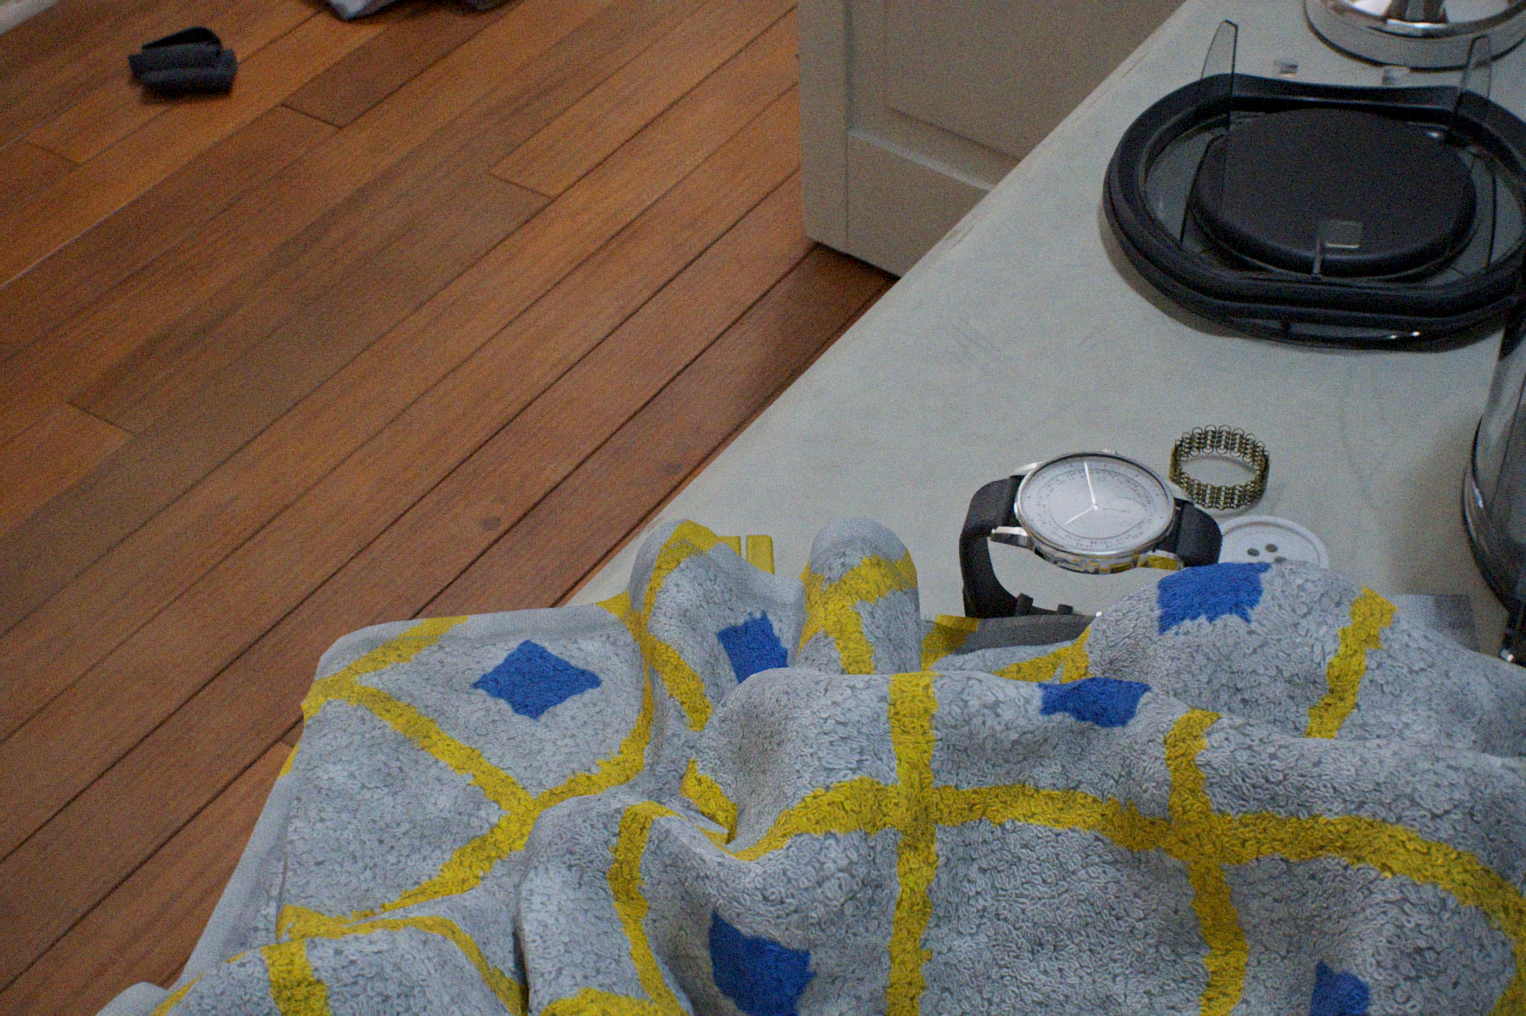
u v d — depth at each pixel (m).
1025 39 1.762
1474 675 0.381
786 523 0.488
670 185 2.145
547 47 2.331
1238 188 0.550
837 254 2.057
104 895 1.549
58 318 2.020
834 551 0.417
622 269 2.050
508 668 0.442
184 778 1.622
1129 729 0.343
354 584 1.762
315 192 2.153
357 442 1.885
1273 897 0.323
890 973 0.345
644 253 2.067
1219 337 0.530
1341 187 0.549
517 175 2.164
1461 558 0.474
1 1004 1.487
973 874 0.349
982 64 1.805
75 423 1.914
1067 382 0.520
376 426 1.900
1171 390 0.517
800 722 0.347
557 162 2.178
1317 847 0.316
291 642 1.718
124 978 1.498
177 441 1.893
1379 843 0.310
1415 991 0.302
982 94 1.823
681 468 1.849
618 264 2.056
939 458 0.502
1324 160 0.557
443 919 0.335
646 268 2.050
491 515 1.815
